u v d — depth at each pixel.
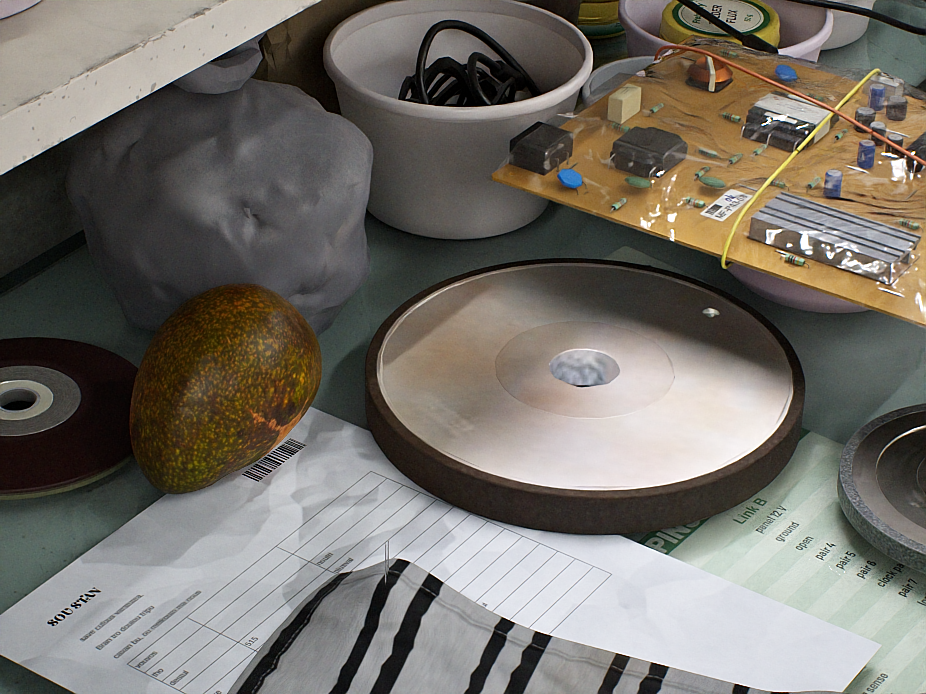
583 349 1.094
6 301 1.180
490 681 0.925
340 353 1.145
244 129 1.084
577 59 1.230
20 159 0.779
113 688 0.919
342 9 1.259
